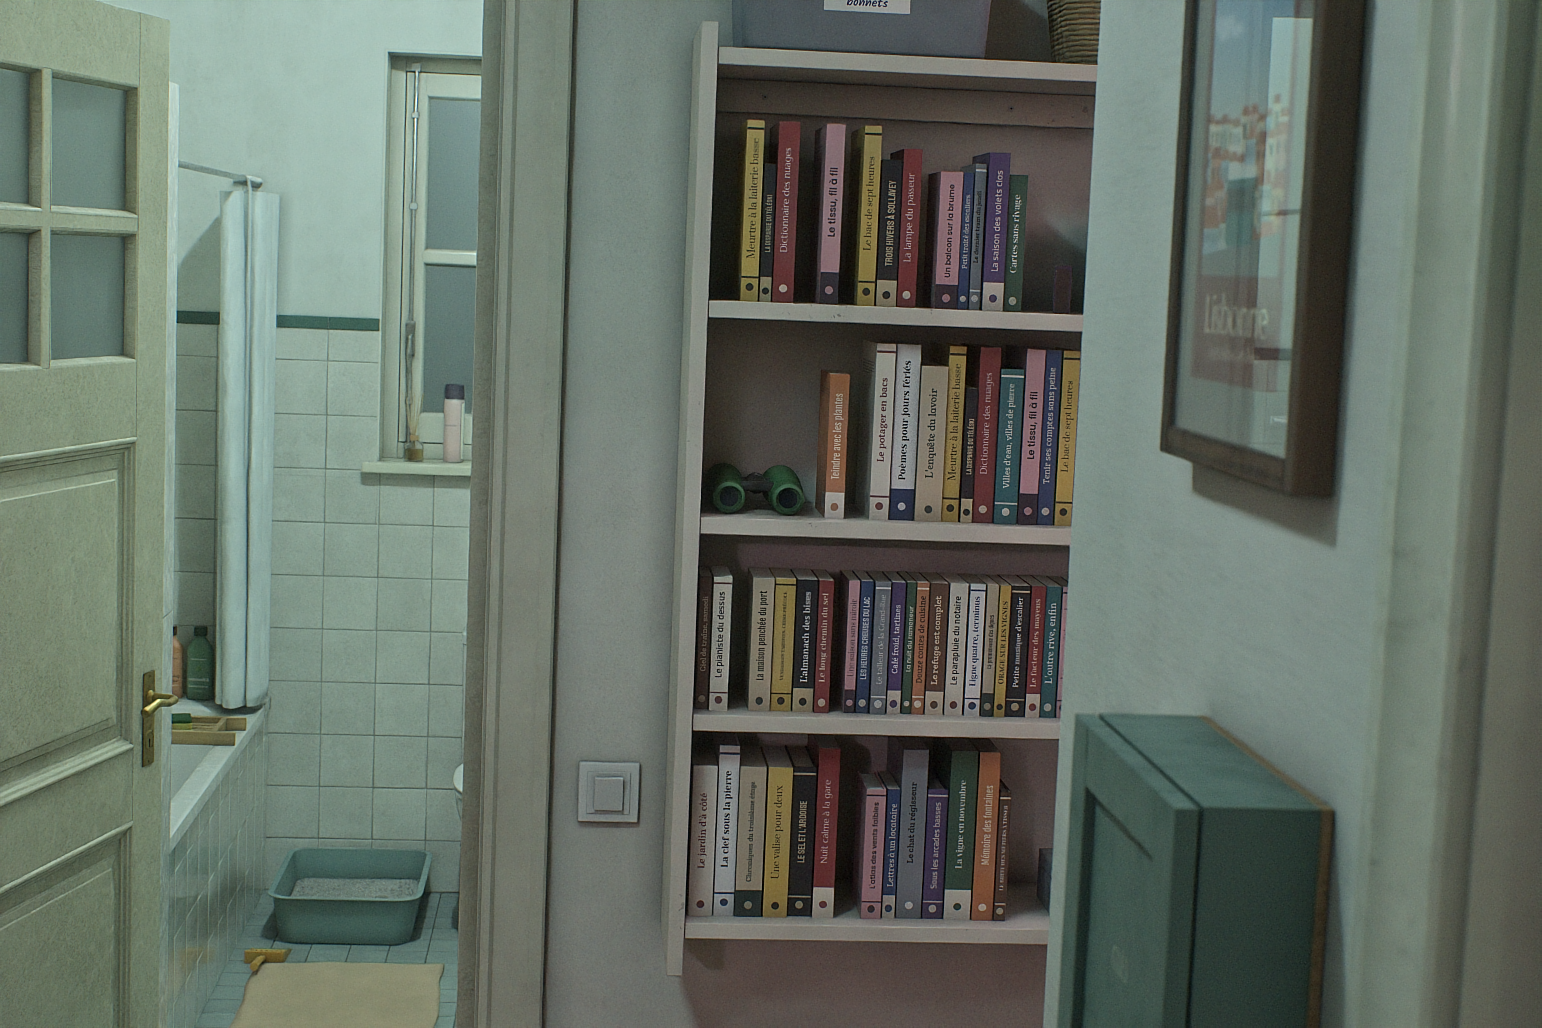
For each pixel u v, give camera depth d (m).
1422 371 1.098
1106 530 1.816
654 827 3.195
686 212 3.099
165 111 3.936
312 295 6.321
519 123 3.057
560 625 3.152
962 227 2.937
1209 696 1.507
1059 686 3.017
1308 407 1.264
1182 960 1.253
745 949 3.226
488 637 3.146
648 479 3.137
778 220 2.915
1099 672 1.824
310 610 6.420
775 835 3.005
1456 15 1.073
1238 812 1.246
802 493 2.968
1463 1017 1.068
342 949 5.974
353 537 6.406
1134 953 1.354
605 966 3.213
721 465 3.072
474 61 6.416
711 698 2.977
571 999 3.215
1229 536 1.472
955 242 2.938
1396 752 1.118
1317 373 1.262
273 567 6.398
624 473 3.134
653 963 3.218
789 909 3.025
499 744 3.153
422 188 6.446
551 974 3.208
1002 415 2.965
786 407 3.140
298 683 6.442
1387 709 1.122
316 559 6.405
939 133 3.113
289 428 6.357
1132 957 1.358
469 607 3.187
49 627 3.644
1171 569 1.613
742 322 3.122
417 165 6.437
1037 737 2.984
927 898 3.038
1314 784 1.288
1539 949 1.067
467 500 6.418
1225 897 1.251
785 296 2.927
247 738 5.963
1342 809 1.240
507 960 3.188
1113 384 1.808
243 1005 5.471
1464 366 1.047
